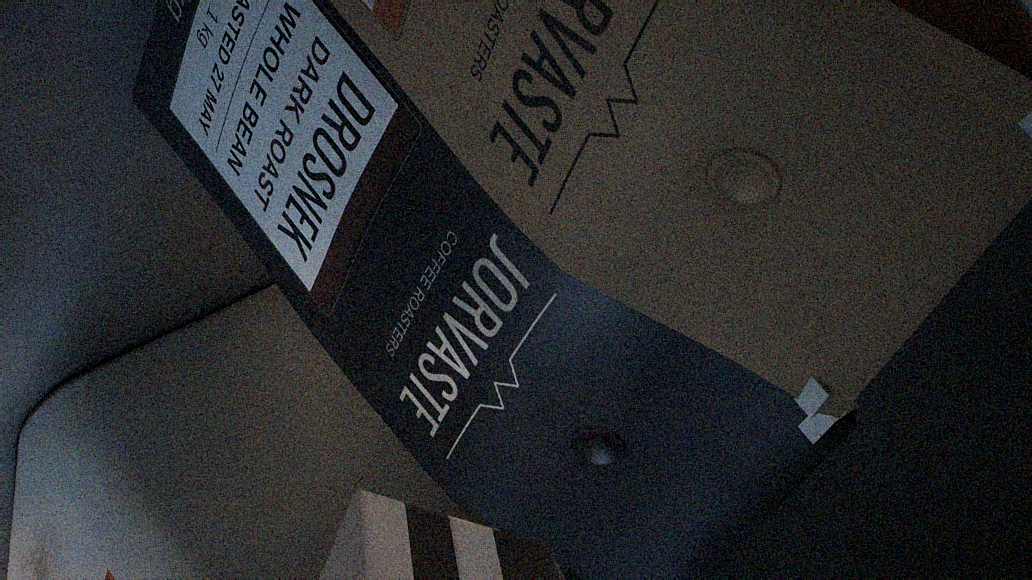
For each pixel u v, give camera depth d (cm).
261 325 92.4
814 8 42.2
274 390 90.5
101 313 85.1
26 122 68.7
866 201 46.4
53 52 66.3
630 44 45.5
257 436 88.8
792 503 101.9
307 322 68.3
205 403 89.1
